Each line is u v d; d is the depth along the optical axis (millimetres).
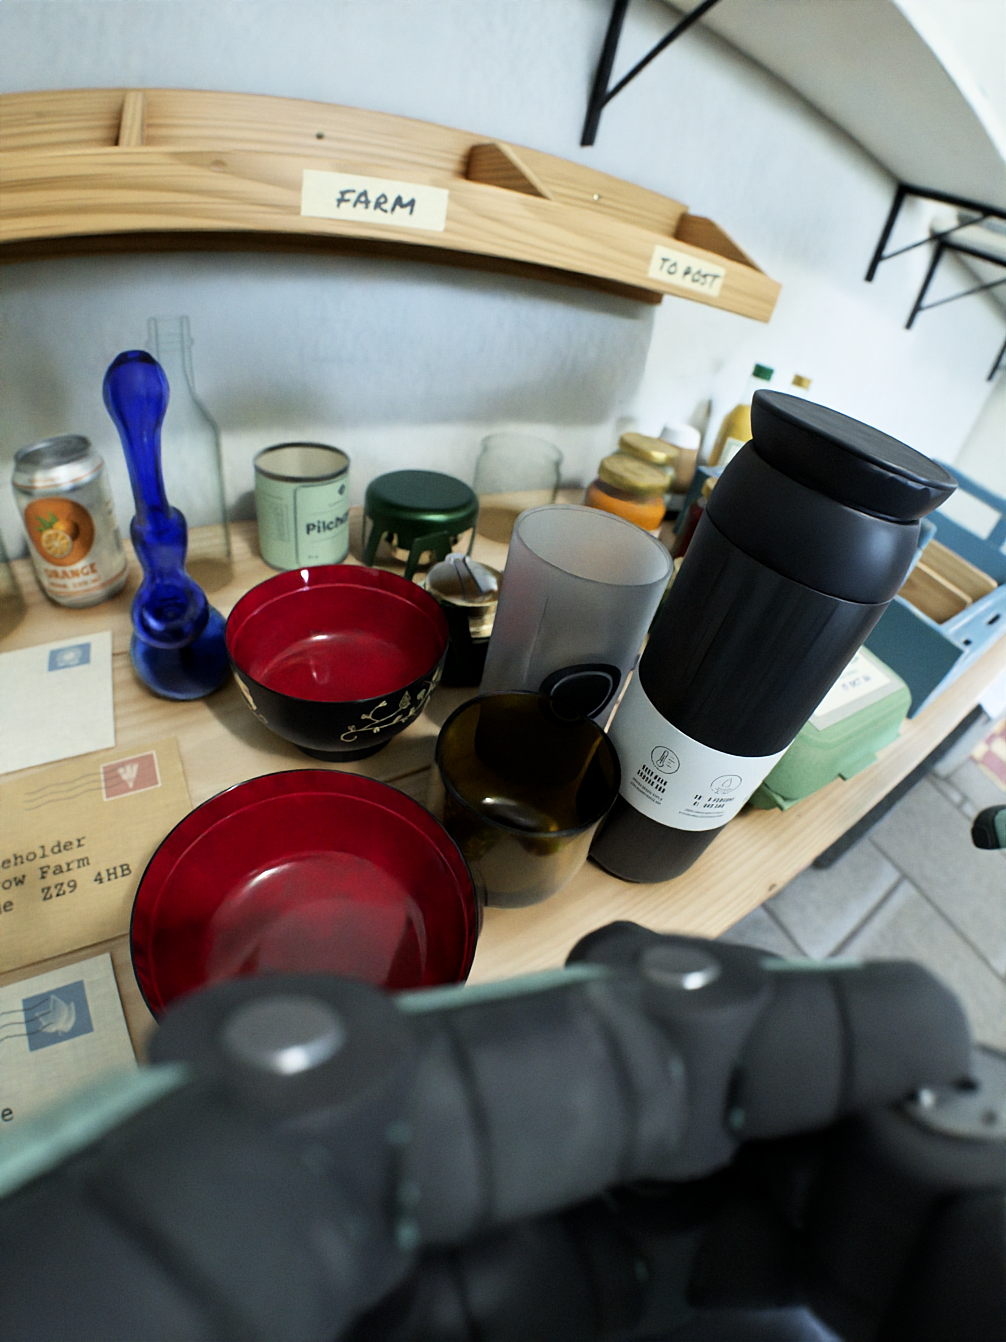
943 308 847
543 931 252
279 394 432
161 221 202
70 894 208
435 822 204
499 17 291
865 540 146
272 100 267
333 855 231
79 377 333
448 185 260
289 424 454
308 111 283
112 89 211
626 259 346
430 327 461
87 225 185
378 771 304
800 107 447
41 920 195
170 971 164
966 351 1002
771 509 156
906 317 807
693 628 192
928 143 415
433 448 550
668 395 664
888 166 540
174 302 338
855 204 581
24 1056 153
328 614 334
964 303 873
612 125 396
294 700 235
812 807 345
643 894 277
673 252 358
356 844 231
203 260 330
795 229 571
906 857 1317
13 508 359
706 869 295
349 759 302
